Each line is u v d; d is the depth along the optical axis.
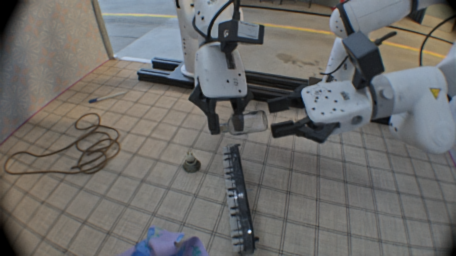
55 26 0.733
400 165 0.595
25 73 0.664
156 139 0.655
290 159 0.609
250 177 0.562
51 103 0.784
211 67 0.407
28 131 0.668
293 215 0.489
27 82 0.679
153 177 0.556
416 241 0.433
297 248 0.435
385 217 0.481
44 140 0.640
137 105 0.777
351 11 0.509
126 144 0.638
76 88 0.860
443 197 0.512
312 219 0.482
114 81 0.898
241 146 0.641
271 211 0.496
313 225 0.471
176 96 0.822
